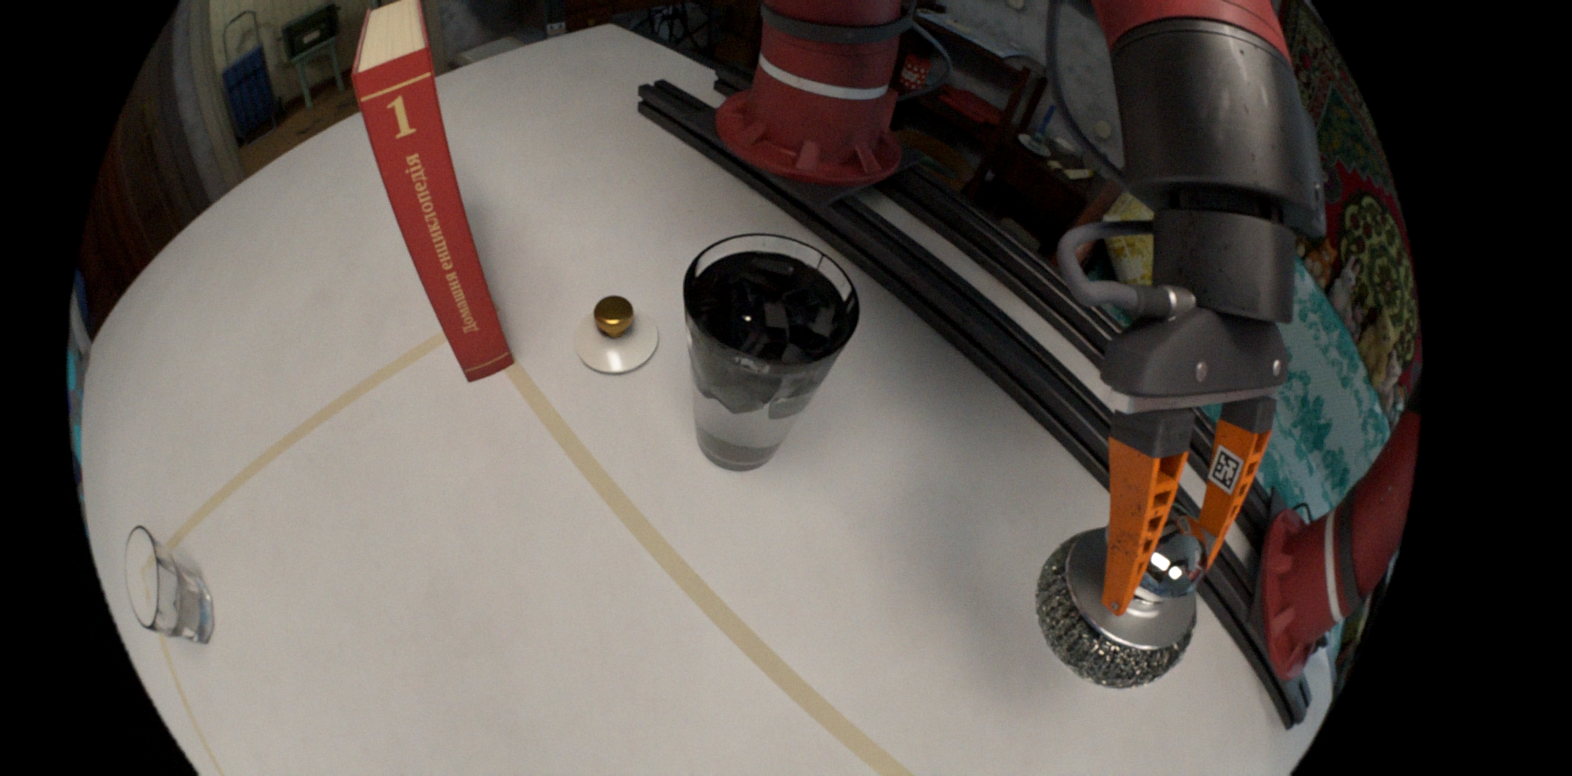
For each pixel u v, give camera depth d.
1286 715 0.212
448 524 0.308
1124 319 1.192
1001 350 0.413
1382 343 0.688
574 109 0.615
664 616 0.299
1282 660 0.227
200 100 0.855
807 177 0.483
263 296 0.386
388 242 0.445
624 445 0.362
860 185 0.499
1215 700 0.264
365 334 0.381
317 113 2.145
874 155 0.522
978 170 1.809
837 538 0.342
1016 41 1.647
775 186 0.528
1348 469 0.897
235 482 0.279
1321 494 0.953
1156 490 0.120
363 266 0.424
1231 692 0.265
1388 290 0.620
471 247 0.284
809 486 0.362
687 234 0.492
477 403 0.362
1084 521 0.368
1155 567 0.135
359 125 0.577
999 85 1.832
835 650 0.298
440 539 0.301
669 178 0.542
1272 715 0.231
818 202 0.473
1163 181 0.112
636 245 0.475
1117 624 0.145
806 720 0.270
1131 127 0.121
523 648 0.272
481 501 0.322
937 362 0.442
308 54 1.900
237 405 0.316
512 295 0.424
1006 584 0.333
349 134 0.563
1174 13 0.084
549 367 0.389
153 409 0.280
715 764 0.249
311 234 0.442
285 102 2.167
